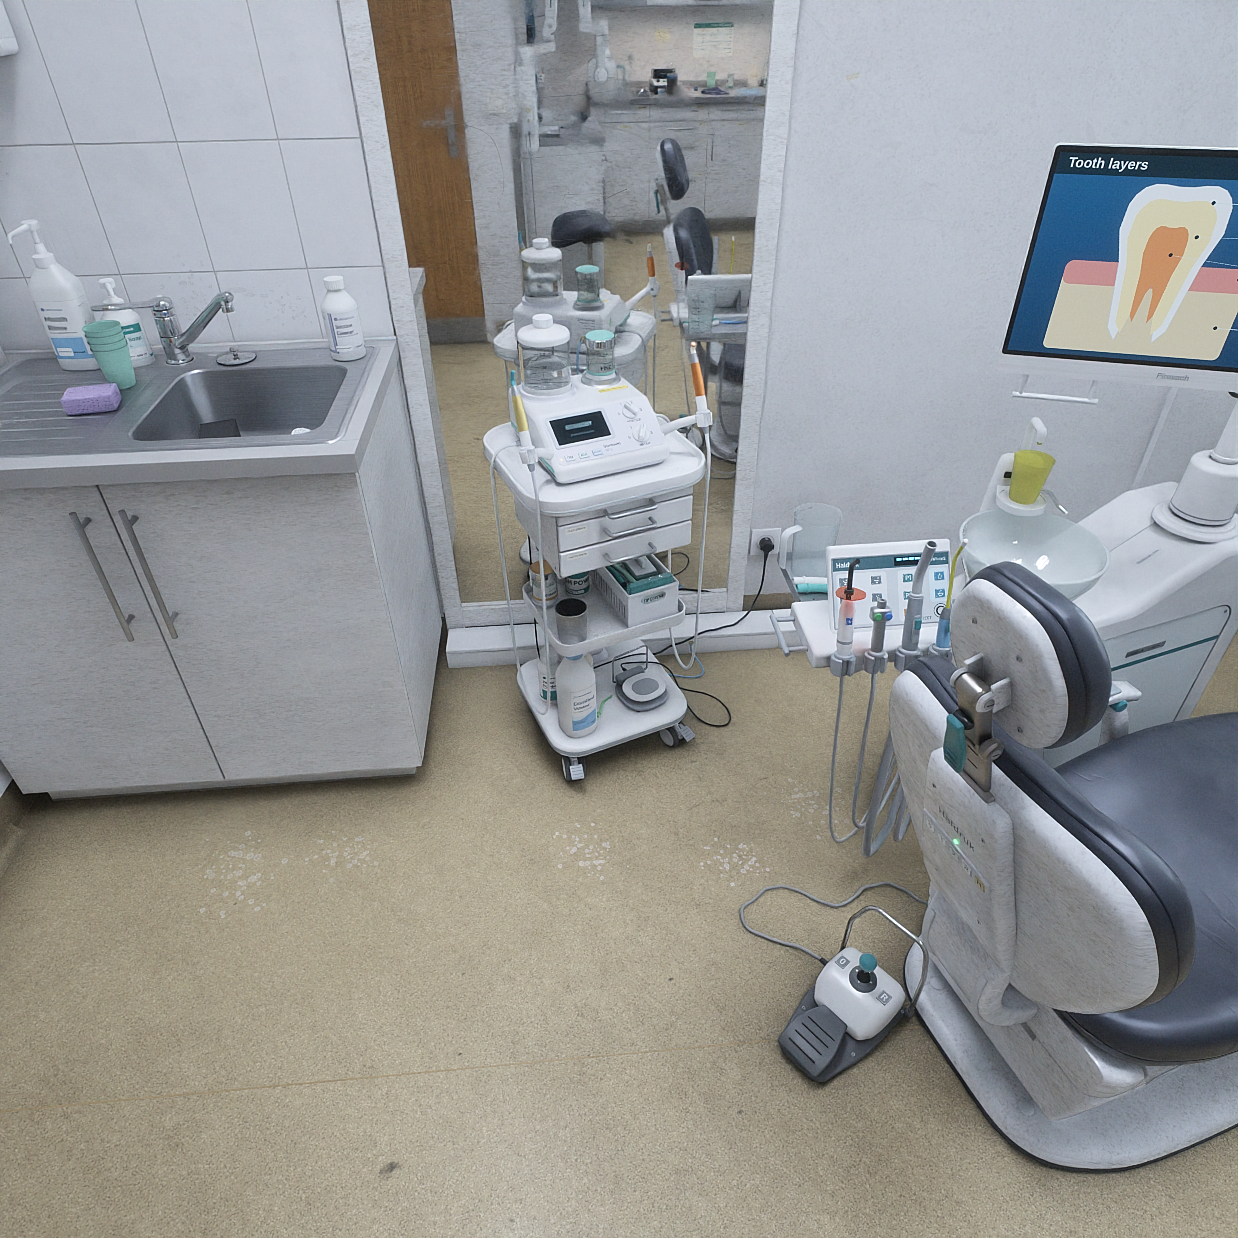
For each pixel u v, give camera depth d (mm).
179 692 1826
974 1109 1484
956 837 1048
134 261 1828
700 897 1829
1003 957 1115
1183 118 1844
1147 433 2312
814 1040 1522
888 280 2000
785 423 2200
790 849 1927
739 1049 1570
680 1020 1615
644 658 2279
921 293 2026
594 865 1897
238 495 1559
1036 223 1189
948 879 1147
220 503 1566
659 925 1776
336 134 1718
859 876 1868
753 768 2125
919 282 2010
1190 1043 1179
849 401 2179
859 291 2010
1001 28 1714
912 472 2322
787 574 1603
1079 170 1139
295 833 1975
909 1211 1363
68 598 1660
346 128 1714
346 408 1651
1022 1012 1304
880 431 2238
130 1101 1506
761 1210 1365
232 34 1606
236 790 2081
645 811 2018
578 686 1944
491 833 1970
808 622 1476
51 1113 1491
